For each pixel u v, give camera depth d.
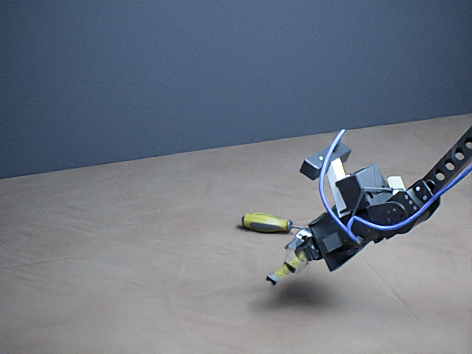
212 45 2.223
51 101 2.157
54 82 2.141
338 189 1.568
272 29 2.253
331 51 2.322
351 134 2.394
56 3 2.071
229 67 2.258
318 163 1.536
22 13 2.056
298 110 2.358
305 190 2.095
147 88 2.216
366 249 1.839
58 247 1.875
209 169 2.213
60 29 2.097
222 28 2.214
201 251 1.850
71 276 1.768
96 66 2.157
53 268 1.797
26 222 1.980
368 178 1.533
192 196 2.081
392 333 1.566
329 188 2.102
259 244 1.871
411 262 1.786
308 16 2.267
